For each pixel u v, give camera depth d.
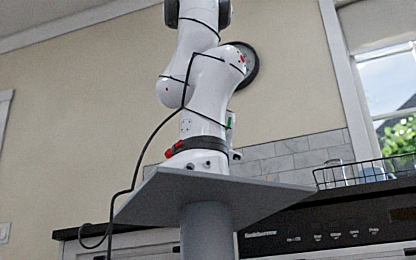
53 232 1.370
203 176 0.719
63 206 2.201
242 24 2.301
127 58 2.511
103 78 2.510
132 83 2.407
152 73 2.384
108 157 2.235
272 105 2.012
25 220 2.253
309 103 1.945
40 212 2.239
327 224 1.094
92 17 2.759
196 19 1.071
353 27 2.121
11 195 2.368
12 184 2.402
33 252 2.142
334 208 1.106
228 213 0.851
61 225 2.153
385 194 1.084
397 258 1.003
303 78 2.015
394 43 1.986
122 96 2.391
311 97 1.955
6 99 2.720
